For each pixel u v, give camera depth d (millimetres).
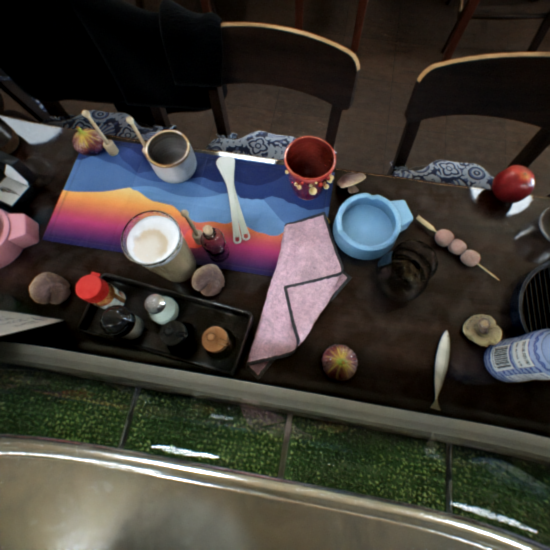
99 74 1014
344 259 671
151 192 715
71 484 305
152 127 1167
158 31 864
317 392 594
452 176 1063
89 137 707
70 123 1121
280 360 611
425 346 619
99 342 620
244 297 647
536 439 510
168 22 843
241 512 298
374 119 1955
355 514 298
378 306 642
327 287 640
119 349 616
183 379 534
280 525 295
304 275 654
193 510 298
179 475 306
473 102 919
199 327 623
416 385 598
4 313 620
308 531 294
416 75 2056
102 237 683
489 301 645
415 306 642
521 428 578
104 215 698
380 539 292
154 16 853
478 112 944
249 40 885
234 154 746
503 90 887
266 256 671
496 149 1892
